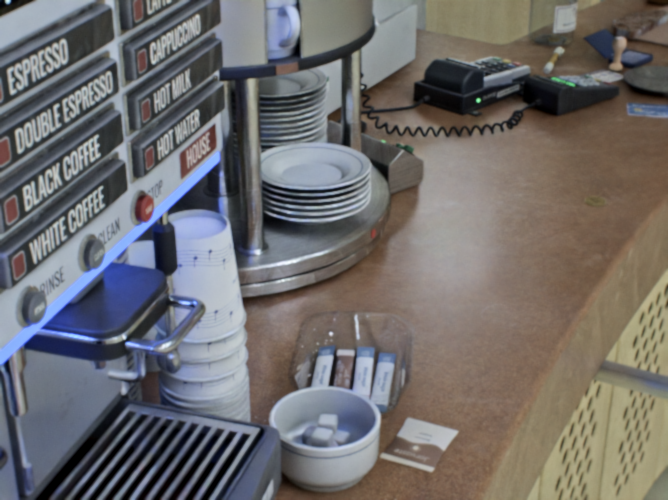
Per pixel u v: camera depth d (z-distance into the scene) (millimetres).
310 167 1397
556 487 1656
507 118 1817
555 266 1374
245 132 1233
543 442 1217
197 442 970
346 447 971
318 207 1321
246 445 918
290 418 1047
